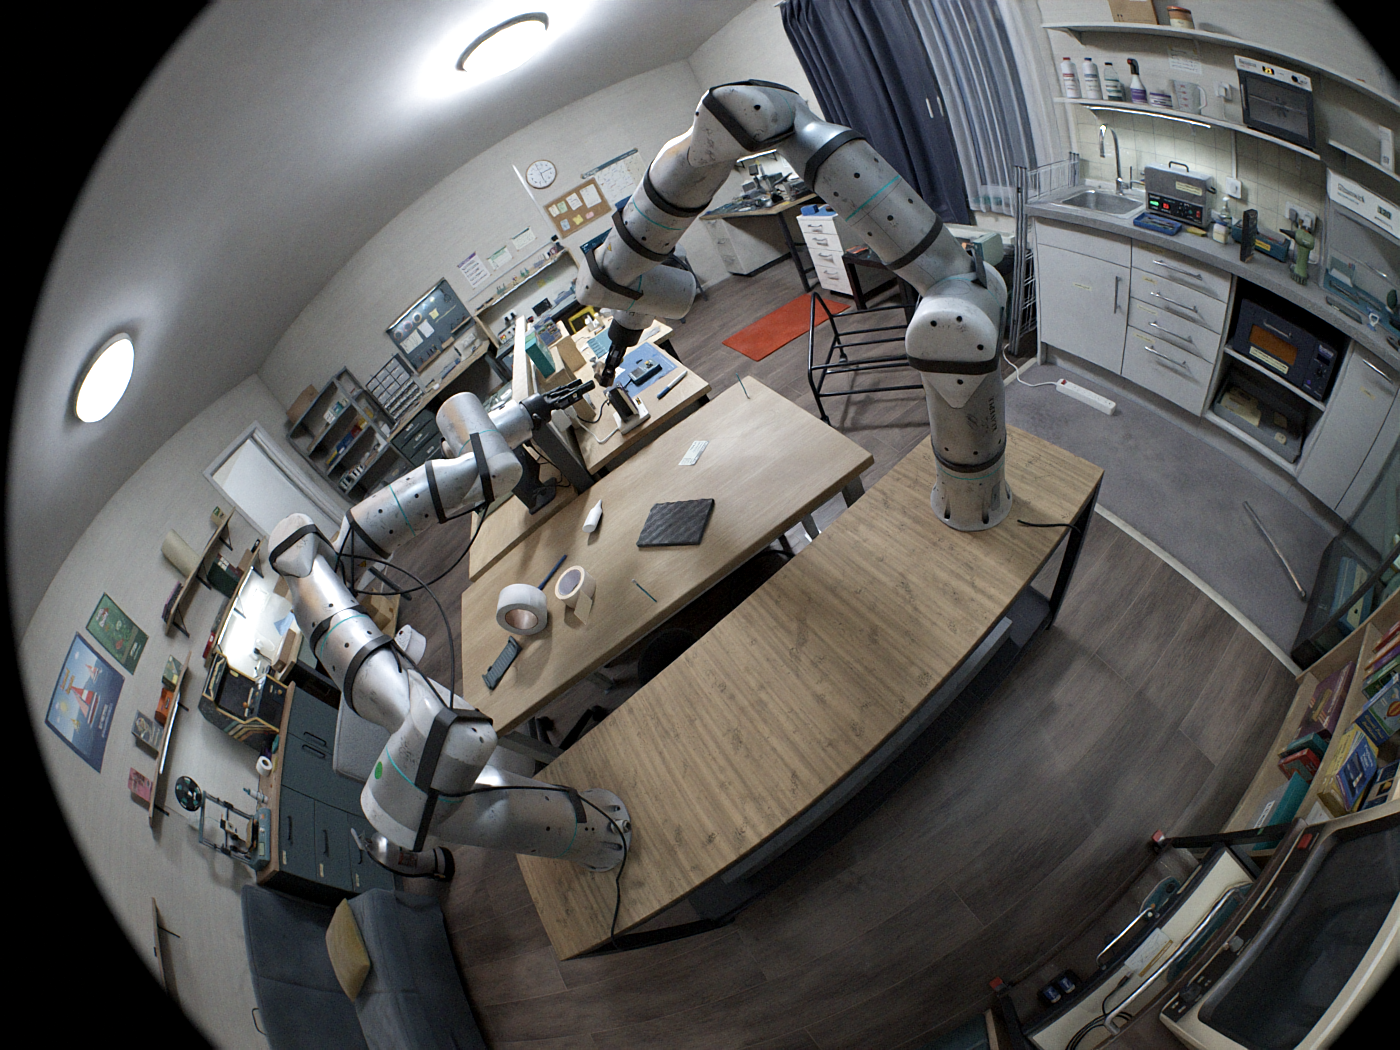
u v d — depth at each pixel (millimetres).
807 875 1024
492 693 885
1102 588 1215
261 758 967
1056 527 691
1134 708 951
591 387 932
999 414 590
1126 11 464
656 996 835
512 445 842
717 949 925
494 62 1012
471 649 1012
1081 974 477
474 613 1104
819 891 981
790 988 792
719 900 925
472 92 1332
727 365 3041
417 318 3084
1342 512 680
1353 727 275
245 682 1123
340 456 2952
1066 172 1443
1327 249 398
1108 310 1379
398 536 575
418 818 324
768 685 716
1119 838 750
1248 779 620
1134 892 556
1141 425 1506
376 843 1029
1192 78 522
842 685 672
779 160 3233
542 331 1841
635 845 597
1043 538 689
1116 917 538
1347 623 520
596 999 839
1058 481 743
